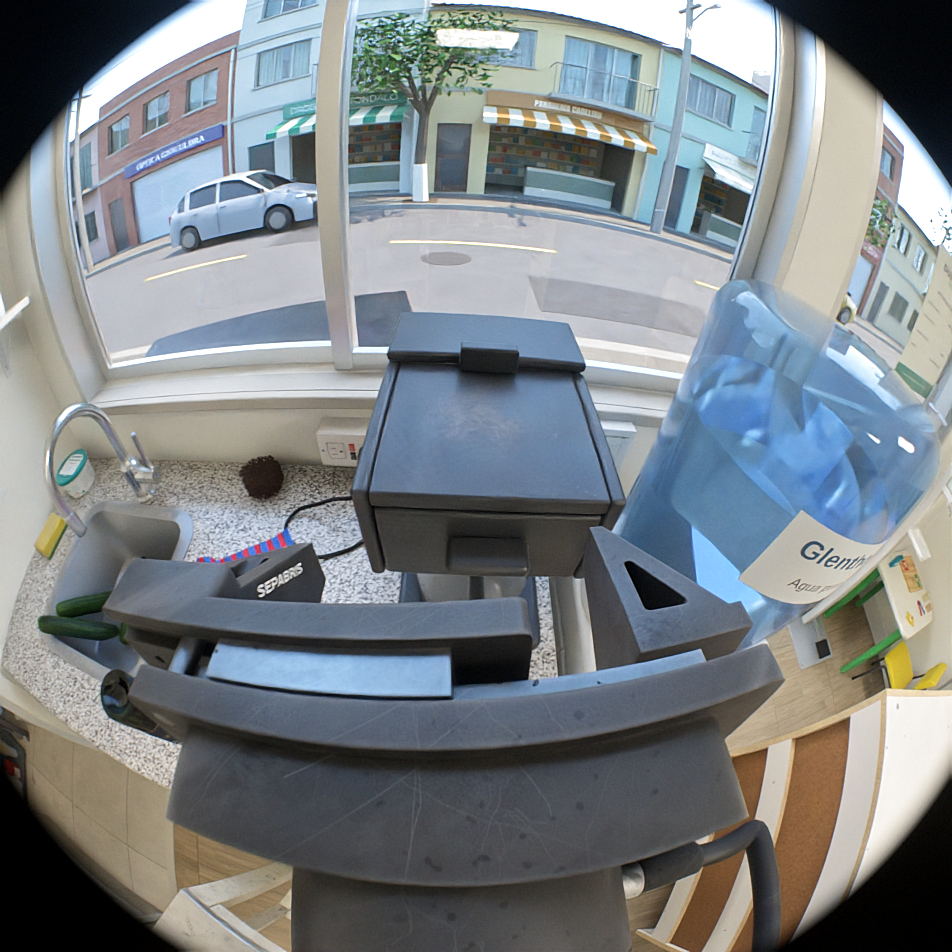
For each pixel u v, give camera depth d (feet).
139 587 0.191
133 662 1.594
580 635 1.549
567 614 1.747
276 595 0.278
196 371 1.980
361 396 1.844
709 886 1.657
